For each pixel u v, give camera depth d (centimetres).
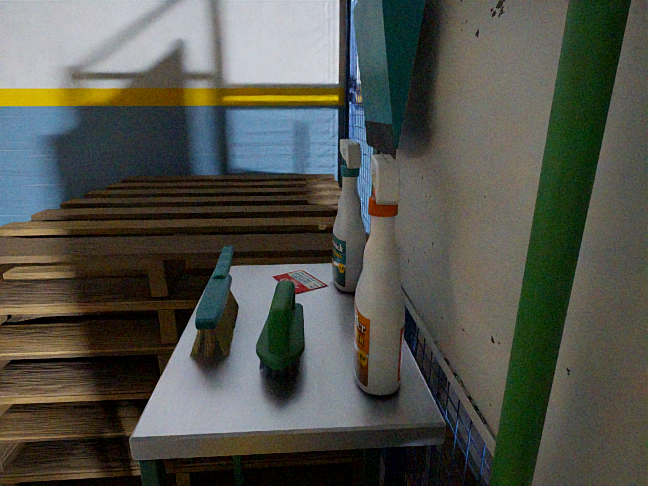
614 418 22.4
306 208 135.0
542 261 20.5
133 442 42.2
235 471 104.1
